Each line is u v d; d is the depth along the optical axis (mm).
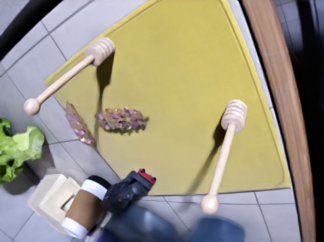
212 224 382
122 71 245
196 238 443
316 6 705
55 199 462
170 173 328
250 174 269
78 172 453
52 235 585
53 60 277
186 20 185
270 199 285
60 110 340
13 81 345
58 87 176
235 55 188
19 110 397
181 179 327
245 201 307
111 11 206
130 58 231
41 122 388
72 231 358
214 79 210
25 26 360
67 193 477
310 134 1203
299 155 223
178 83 228
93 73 263
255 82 196
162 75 229
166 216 425
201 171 299
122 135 315
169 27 195
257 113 214
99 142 349
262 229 337
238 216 337
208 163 284
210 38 187
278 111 204
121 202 365
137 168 353
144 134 296
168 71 224
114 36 221
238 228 360
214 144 261
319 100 1010
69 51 257
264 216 314
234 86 206
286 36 951
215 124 242
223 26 177
